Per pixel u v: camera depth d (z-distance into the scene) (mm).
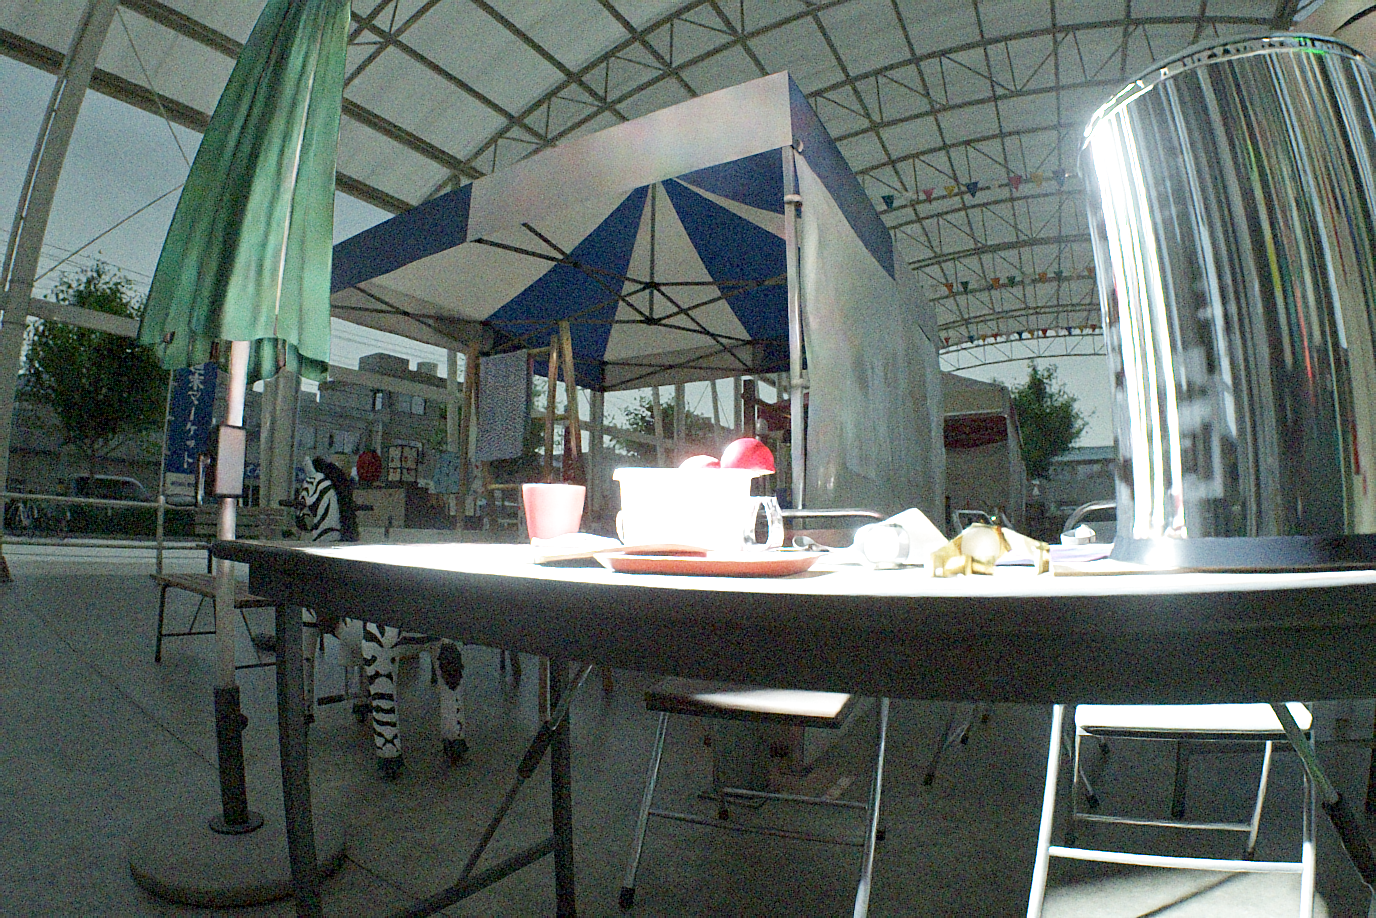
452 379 10265
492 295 4628
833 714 1008
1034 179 6350
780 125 2091
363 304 3945
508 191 2696
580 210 4226
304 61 1236
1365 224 245
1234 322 287
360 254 3240
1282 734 701
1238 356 286
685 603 384
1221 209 292
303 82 1227
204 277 1070
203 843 999
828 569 485
